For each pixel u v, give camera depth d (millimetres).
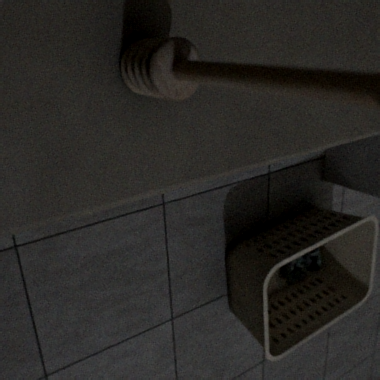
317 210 1642
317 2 192
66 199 154
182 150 176
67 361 1267
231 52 174
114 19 144
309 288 1728
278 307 1647
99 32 142
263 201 1532
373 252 1587
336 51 209
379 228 2048
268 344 1388
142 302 1360
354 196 1846
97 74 146
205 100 175
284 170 1544
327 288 1727
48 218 152
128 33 148
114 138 157
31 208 148
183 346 1530
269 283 1690
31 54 133
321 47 202
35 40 132
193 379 1617
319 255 1699
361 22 213
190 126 174
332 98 85
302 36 193
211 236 1441
